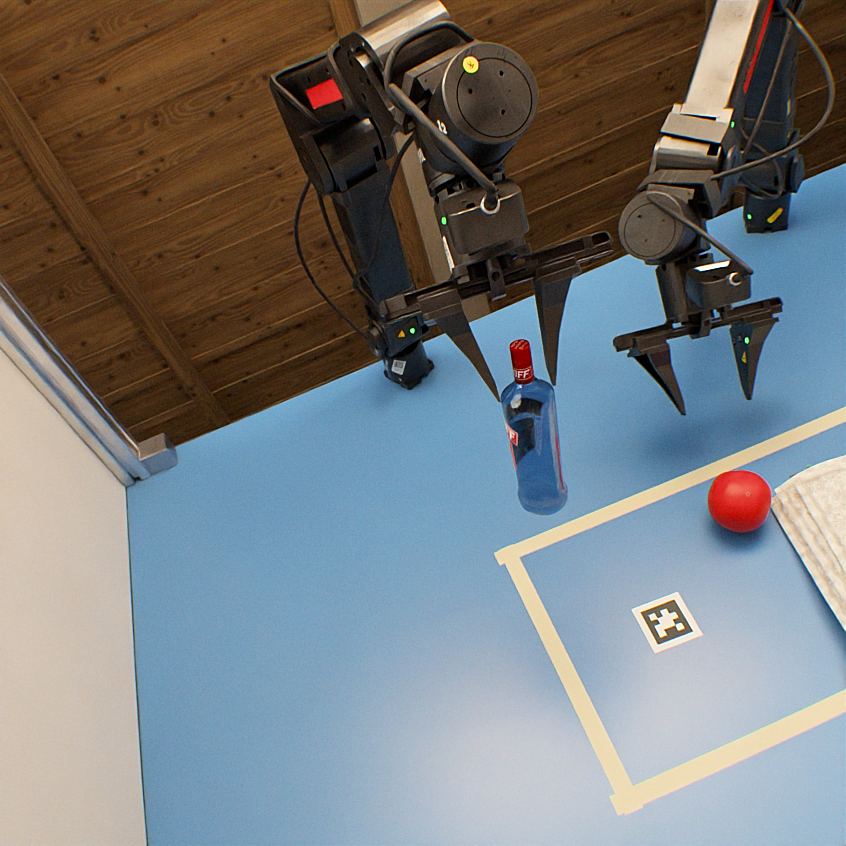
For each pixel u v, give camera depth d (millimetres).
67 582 825
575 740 719
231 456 1079
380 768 751
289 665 847
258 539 971
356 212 819
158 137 1329
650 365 818
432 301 541
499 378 1038
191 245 1480
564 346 1043
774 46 855
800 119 1721
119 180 1356
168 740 829
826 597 721
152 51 1236
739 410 903
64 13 1159
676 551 812
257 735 806
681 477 867
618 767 694
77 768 700
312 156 756
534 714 744
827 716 673
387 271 898
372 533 930
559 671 764
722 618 755
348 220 830
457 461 966
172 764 810
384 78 502
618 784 685
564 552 845
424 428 1016
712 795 659
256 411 1810
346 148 764
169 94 1286
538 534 868
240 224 1481
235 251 1514
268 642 873
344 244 1579
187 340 1621
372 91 536
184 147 1352
